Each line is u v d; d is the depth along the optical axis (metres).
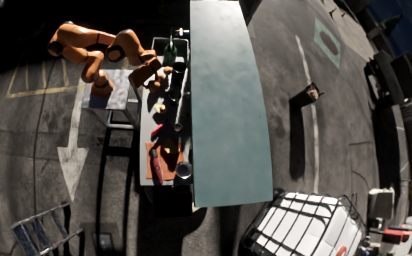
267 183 0.471
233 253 1.910
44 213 1.124
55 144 1.680
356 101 3.510
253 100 0.527
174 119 1.180
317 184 2.468
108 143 1.877
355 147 3.033
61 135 1.728
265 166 0.482
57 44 0.530
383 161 3.537
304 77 2.957
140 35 2.302
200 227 1.910
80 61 0.771
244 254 1.936
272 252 1.343
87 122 1.860
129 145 1.938
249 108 0.521
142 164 1.065
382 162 3.494
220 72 0.549
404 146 5.111
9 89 1.545
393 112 5.066
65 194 1.589
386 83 3.172
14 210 1.244
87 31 0.554
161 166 1.091
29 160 1.512
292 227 1.395
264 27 3.036
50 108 1.744
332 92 3.161
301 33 3.425
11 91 1.556
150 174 1.062
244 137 0.501
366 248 1.750
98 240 1.562
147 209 1.821
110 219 1.680
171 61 1.690
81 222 1.565
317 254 0.978
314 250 0.948
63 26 0.484
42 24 1.899
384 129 4.013
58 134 1.717
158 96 1.190
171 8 2.579
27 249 0.731
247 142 0.498
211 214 1.978
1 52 1.528
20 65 1.667
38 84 1.738
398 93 2.774
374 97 4.203
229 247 1.921
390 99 3.483
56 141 1.692
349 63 3.996
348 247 1.077
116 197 1.764
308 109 2.768
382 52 2.939
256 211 2.116
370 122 3.599
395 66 3.710
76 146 1.760
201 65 0.555
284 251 1.244
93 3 2.254
